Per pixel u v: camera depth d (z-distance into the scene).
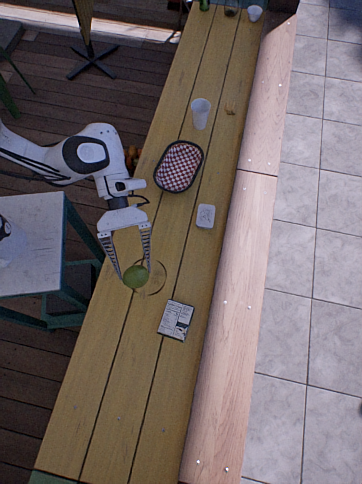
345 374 1.801
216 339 0.916
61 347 1.840
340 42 2.949
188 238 1.097
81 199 2.239
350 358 1.836
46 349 1.835
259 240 1.043
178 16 2.884
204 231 1.109
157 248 1.081
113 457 0.840
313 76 2.763
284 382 1.781
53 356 1.820
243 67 1.442
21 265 1.080
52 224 1.144
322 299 1.974
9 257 1.073
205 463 0.796
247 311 0.950
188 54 1.473
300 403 1.739
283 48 1.423
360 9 3.149
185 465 0.794
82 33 2.217
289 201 2.255
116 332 0.968
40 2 3.135
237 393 0.860
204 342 0.913
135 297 1.012
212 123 1.307
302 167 2.374
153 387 0.909
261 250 1.029
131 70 2.765
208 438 0.817
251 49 1.492
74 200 2.235
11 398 1.732
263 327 1.901
